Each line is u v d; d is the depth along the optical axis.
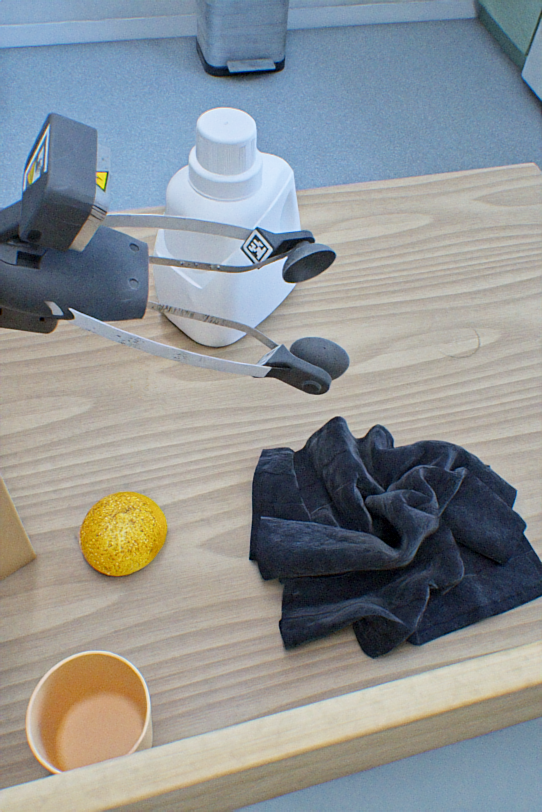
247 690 0.580
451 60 2.631
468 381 0.785
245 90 2.415
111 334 0.419
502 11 2.563
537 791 0.405
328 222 0.920
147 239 0.877
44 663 0.580
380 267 0.879
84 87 2.353
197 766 0.300
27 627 0.596
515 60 2.646
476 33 2.762
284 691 0.582
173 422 0.725
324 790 0.398
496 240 0.925
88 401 0.731
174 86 2.396
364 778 0.403
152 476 0.687
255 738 0.308
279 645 0.603
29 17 2.408
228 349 0.785
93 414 0.723
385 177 2.197
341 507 0.657
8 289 0.393
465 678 0.329
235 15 2.301
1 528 0.564
